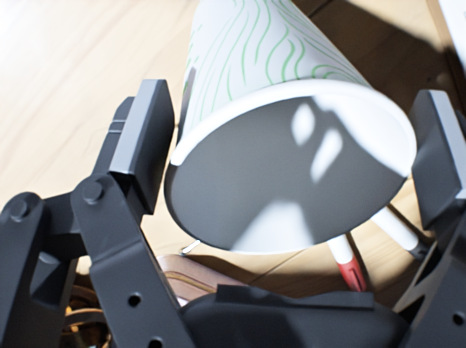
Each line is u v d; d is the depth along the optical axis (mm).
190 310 67
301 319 64
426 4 229
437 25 232
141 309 61
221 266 340
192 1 232
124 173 87
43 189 301
